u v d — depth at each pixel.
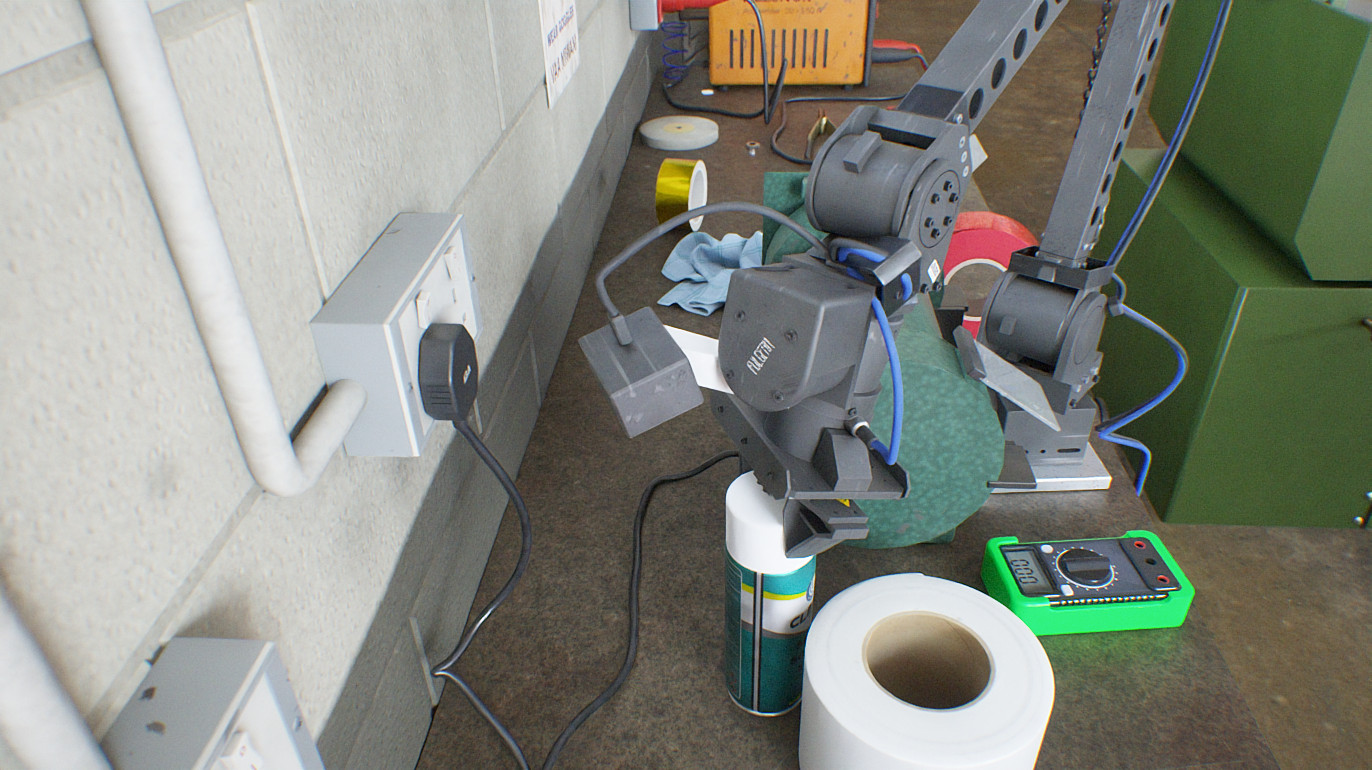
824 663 0.592
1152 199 0.787
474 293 0.631
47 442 0.307
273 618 0.457
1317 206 1.731
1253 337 1.889
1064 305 0.792
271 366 0.450
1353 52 1.603
